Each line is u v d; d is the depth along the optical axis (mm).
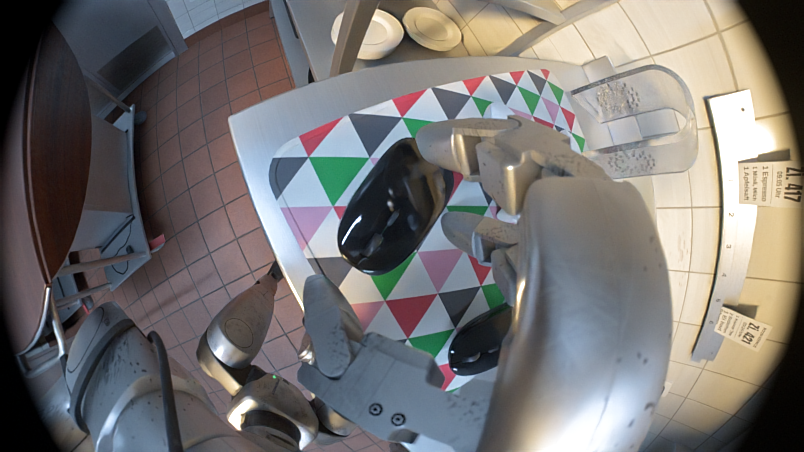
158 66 605
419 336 203
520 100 244
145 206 690
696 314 182
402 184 171
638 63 196
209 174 826
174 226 765
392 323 195
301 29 437
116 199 429
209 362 258
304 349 617
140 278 668
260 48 859
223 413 788
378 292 191
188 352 758
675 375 209
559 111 272
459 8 512
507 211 81
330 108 178
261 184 163
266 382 280
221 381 256
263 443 157
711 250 149
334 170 179
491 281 228
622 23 165
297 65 756
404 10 525
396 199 170
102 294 497
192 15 472
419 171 177
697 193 174
